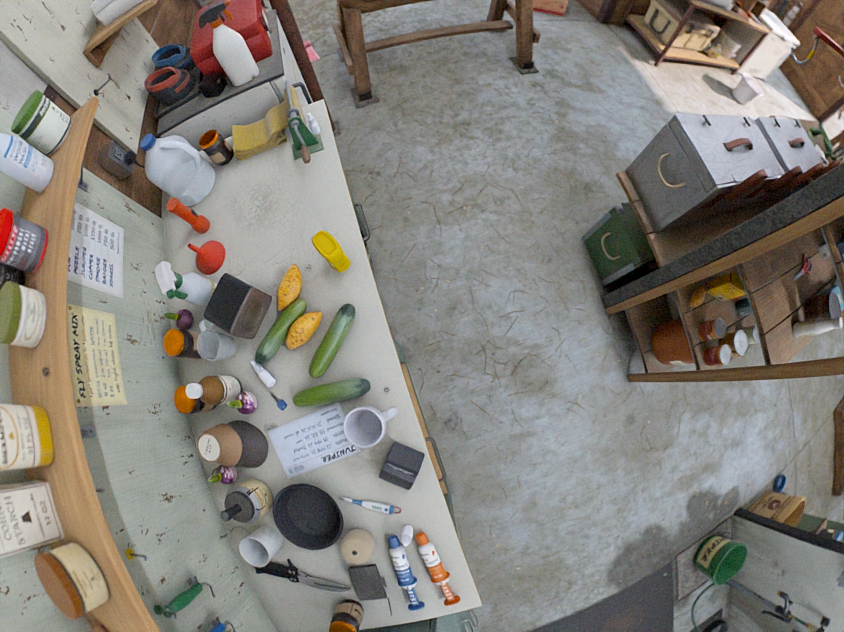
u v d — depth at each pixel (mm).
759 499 1421
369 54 2056
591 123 1910
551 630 1387
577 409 1626
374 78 2006
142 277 740
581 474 1567
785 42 1341
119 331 611
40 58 291
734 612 1193
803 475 1422
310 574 711
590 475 1564
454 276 1756
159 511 539
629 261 1416
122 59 635
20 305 242
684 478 1524
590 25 2116
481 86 1971
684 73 2030
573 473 1571
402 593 699
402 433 771
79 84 463
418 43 2065
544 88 1965
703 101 1972
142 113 784
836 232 416
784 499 1214
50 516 230
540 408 1635
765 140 819
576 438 1601
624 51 2057
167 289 603
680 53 1877
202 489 719
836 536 584
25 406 237
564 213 1801
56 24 295
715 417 1574
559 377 1657
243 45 717
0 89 208
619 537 1489
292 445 769
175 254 866
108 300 592
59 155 344
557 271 1745
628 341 1674
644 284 1300
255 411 787
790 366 613
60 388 275
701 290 1102
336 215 864
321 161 895
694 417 1583
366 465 760
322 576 710
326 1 2231
